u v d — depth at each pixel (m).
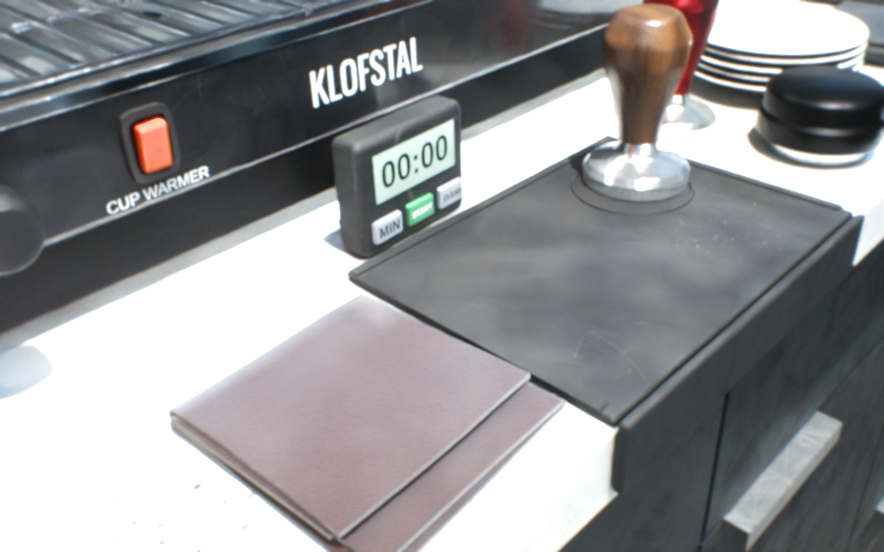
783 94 0.477
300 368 0.329
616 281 0.383
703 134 0.518
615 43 0.420
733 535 0.587
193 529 0.275
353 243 0.412
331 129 0.427
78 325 0.376
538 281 0.385
